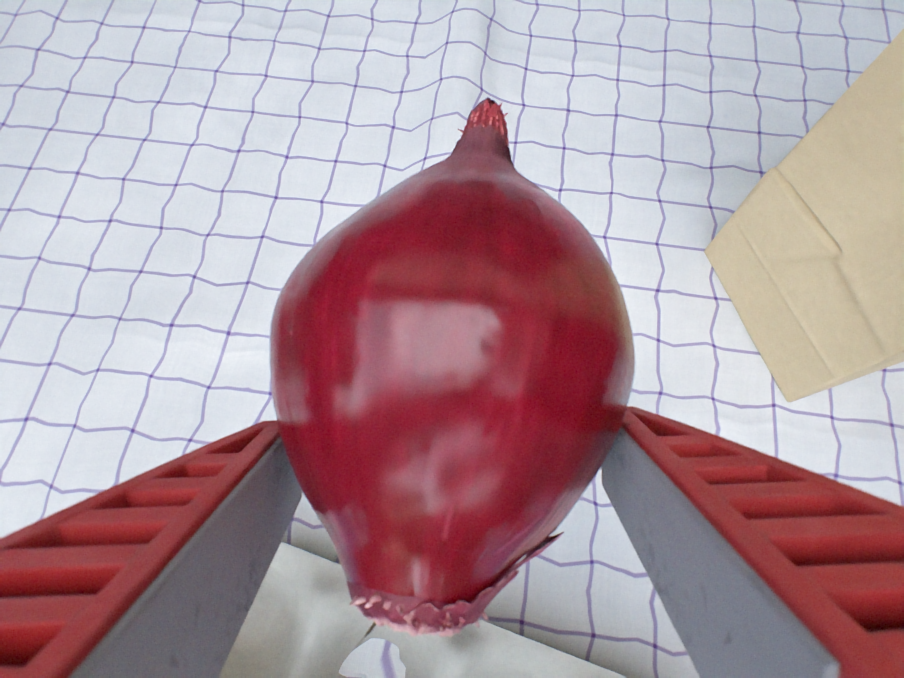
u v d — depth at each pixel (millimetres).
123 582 53
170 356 271
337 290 74
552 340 72
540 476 74
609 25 347
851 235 209
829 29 345
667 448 80
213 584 65
